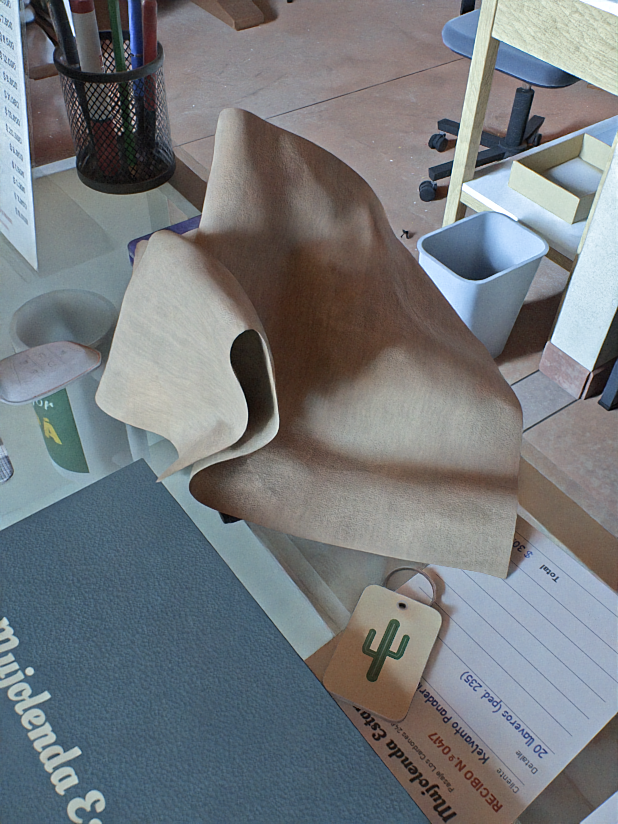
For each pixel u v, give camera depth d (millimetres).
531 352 1931
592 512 1598
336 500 415
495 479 434
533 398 1821
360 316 444
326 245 459
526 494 443
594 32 1514
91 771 304
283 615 808
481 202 1953
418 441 448
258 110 2788
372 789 302
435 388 443
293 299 461
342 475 430
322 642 788
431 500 408
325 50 3157
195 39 3205
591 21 1510
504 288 1695
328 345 451
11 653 337
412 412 445
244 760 308
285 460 433
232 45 3172
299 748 312
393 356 442
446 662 363
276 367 469
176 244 392
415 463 442
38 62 2889
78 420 628
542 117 2585
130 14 594
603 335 1691
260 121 446
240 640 343
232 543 867
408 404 443
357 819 295
